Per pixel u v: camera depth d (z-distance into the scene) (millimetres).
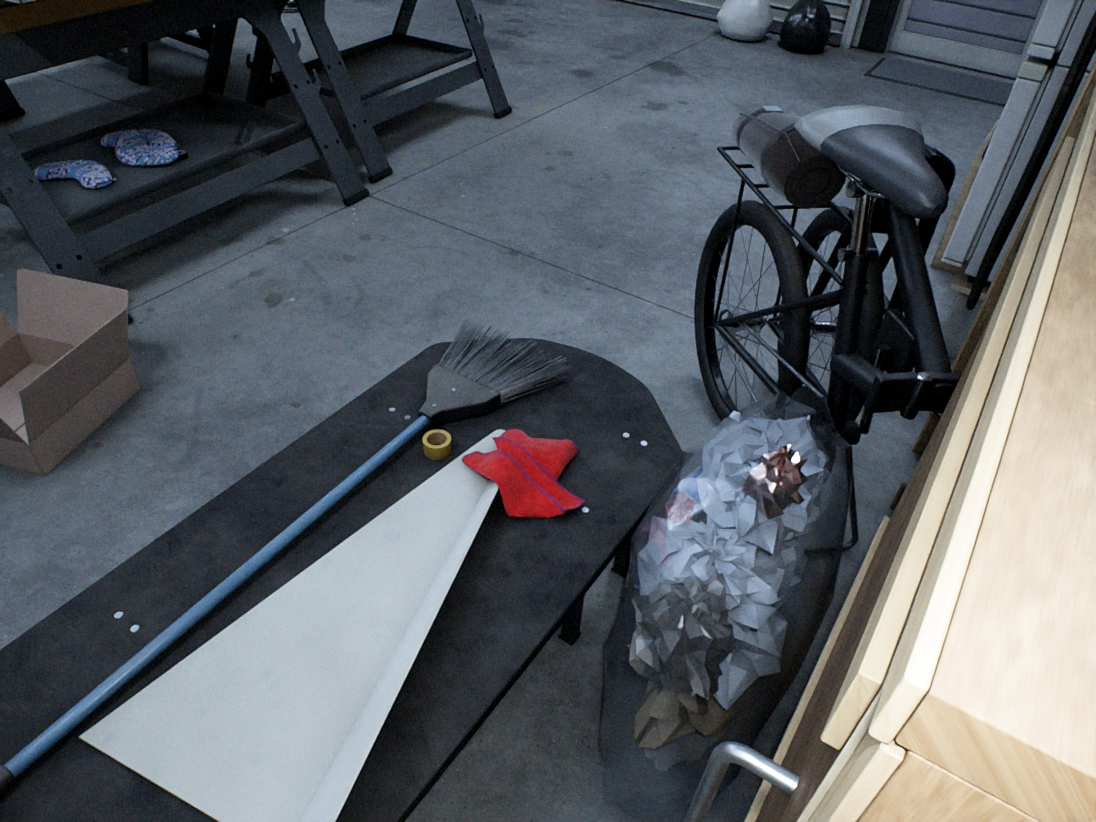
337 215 2488
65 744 828
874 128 1132
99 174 2061
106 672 896
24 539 1433
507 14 4559
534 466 1153
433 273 2241
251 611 966
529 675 1278
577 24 4464
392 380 1340
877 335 1303
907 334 1223
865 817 211
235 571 989
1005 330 366
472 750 1176
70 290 1713
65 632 932
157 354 1884
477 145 2991
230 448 1648
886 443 1772
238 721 856
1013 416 253
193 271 2185
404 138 3009
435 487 1146
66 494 1524
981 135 3405
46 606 1326
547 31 4313
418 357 1395
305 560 1036
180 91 3299
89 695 850
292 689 889
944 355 1177
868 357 1420
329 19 4289
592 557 1066
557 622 987
